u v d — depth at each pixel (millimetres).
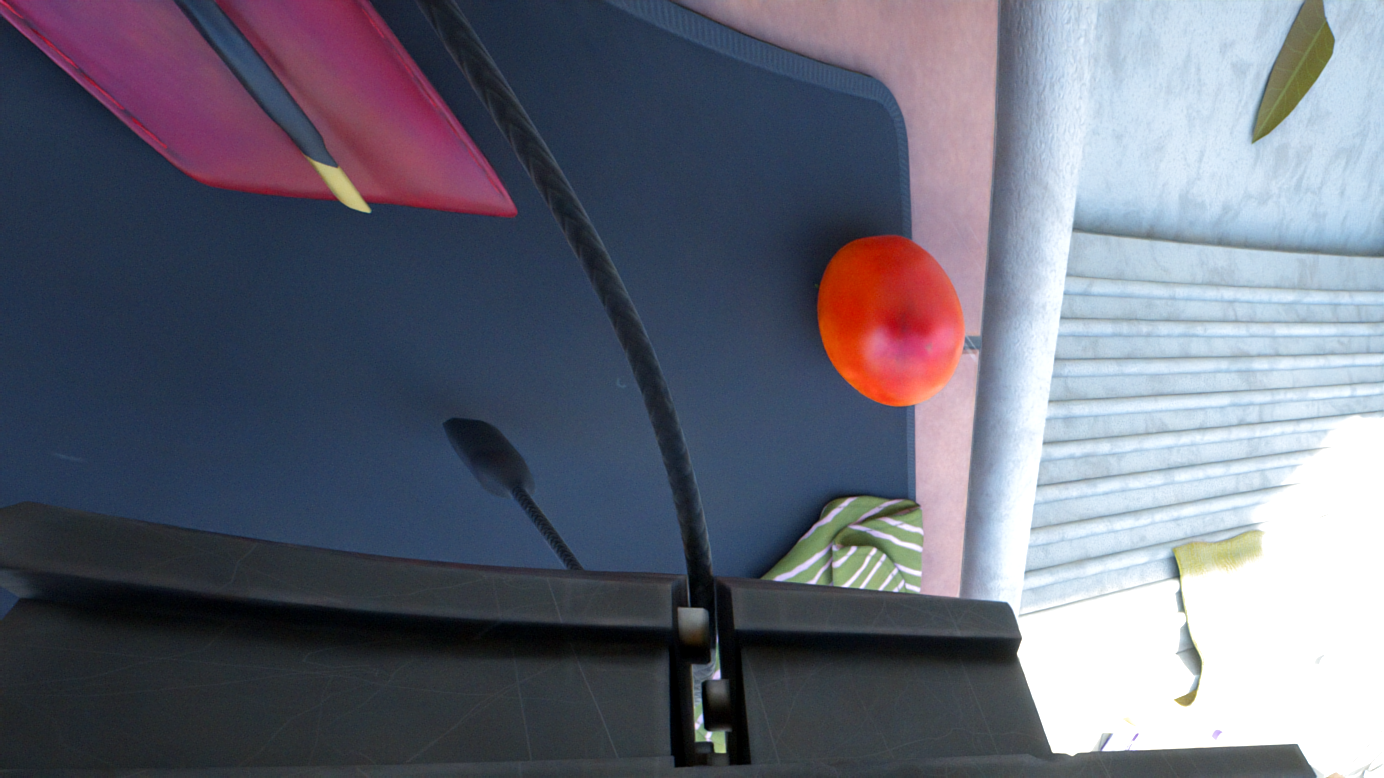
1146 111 657
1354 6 743
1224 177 738
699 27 260
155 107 226
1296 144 773
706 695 85
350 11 223
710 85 265
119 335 241
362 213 244
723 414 312
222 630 52
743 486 334
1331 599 849
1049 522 634
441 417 266
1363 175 852
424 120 230
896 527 382
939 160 314
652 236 271
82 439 248
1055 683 638
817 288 308
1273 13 693
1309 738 3448
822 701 63
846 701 63
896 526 381
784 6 271
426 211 247
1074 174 372
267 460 257
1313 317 842
